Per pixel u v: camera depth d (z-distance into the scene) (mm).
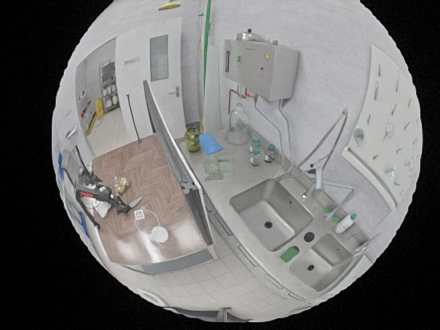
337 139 667
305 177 1004
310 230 754
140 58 1442
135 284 436
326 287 295
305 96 853
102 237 461
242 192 1005
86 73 2295
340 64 570
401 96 248
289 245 687
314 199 945
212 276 1047
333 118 730
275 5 695
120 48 1177
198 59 2006
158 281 773
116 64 1288
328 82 682
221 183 1043
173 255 612
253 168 1168
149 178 1039
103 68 2868
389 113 373
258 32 953
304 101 872
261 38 898
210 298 738
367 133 532
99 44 848
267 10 775
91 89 2874
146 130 2074
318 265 707
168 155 454
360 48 406
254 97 1001
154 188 977
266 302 672
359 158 616
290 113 1001
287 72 786
